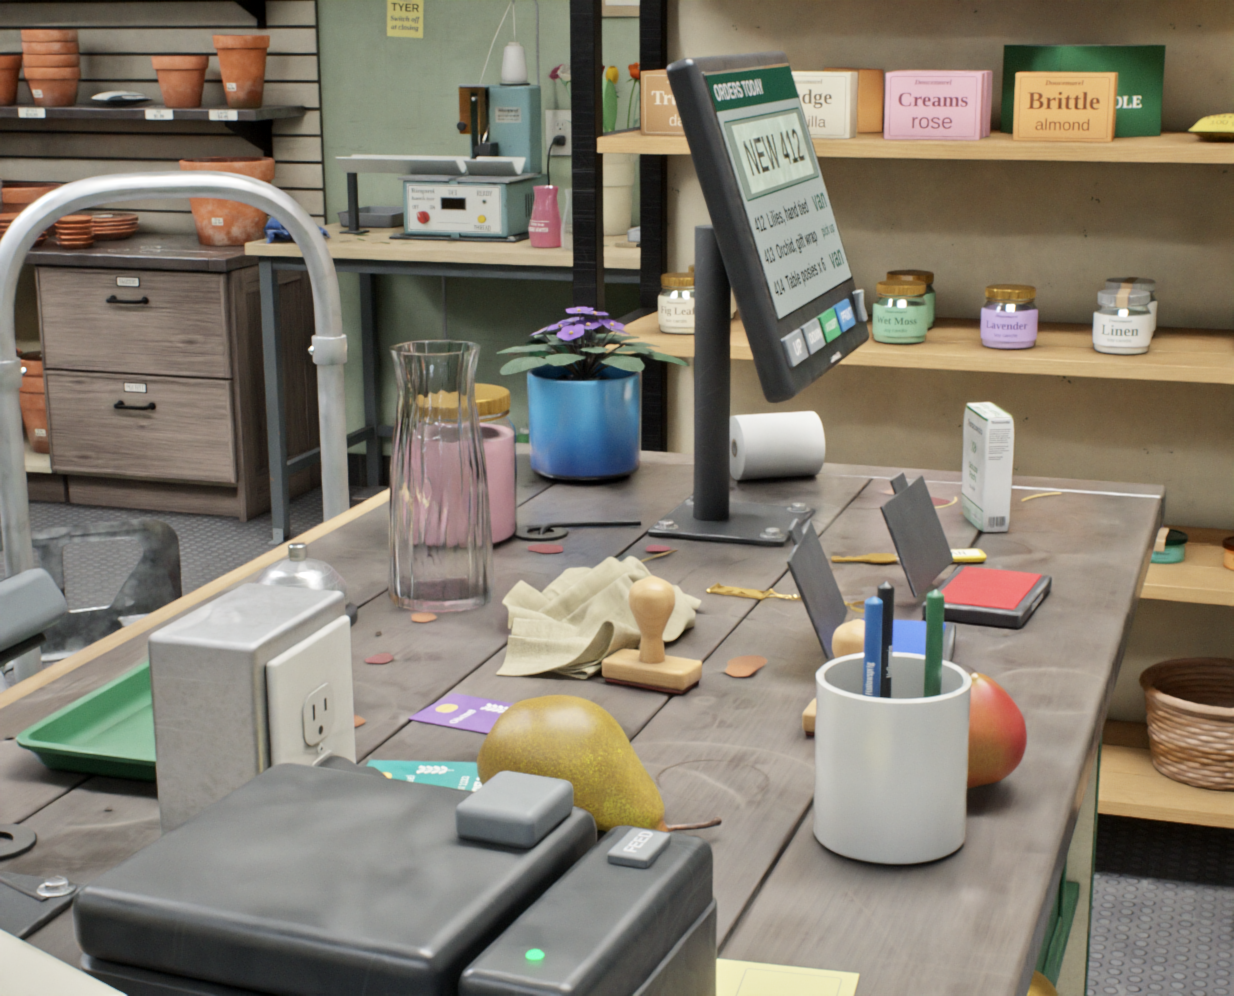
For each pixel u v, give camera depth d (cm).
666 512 179.2
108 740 122.8
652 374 346.1
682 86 151.2
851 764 104.1
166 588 359.3
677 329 313.3
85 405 538.9
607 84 488.2
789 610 149.7
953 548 166.7
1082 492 186.4
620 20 517.0
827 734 105.2
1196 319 318.0
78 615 353.8
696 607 148.7
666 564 162.4
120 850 107.4
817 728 106.4
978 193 324.1
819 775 106.6
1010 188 322.2
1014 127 290.4
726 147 152.9
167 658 96.7
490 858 73.4
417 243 491.7
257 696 95.8
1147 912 300.7
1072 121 287.5
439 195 496.0
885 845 104.4
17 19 570.9
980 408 172.9
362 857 73.5
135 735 123.7
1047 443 330.4
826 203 177.4
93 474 545.8
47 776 117.9
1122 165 315.9
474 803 75.0
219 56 530.3
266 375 504.6
